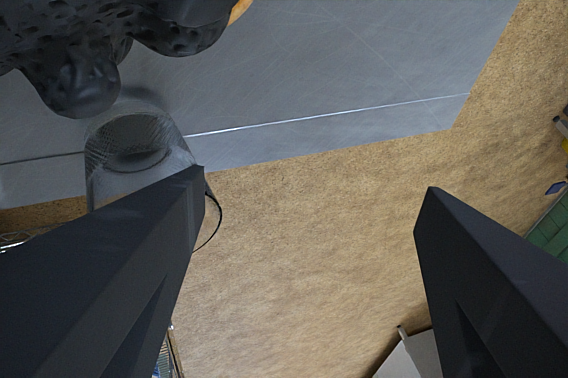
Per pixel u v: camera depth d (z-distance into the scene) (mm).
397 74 476
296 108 460
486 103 2259
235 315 2964
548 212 3546
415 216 2854
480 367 64
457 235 69
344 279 3155
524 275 57
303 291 3063
